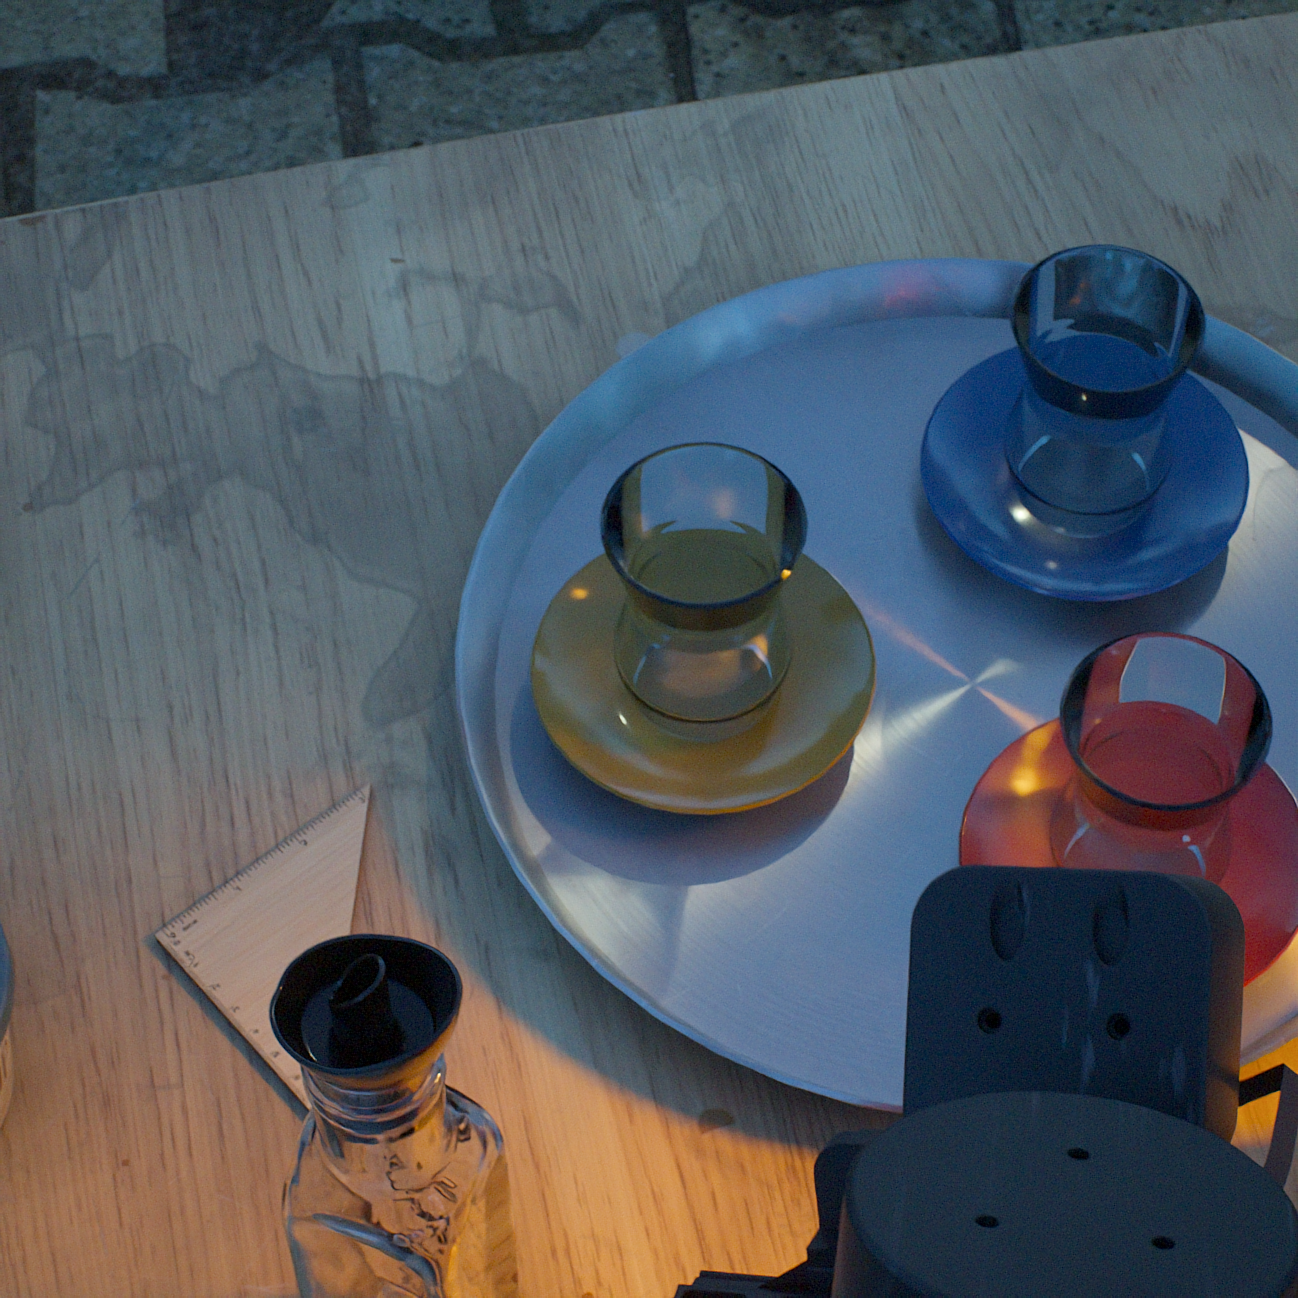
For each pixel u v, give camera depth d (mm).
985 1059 504
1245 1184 451
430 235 1172
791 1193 965
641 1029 995
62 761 1050
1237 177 1186
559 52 2289
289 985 761
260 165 2232
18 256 1169
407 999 766
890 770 1041
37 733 1056
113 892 1023
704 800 1020
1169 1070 493
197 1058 990
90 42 2300
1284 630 1070
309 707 1061
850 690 1043
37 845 1032
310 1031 761
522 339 1145
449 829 1035
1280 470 1106
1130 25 2297
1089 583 1067
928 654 1066
